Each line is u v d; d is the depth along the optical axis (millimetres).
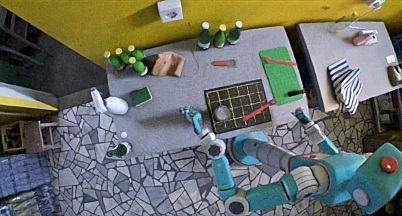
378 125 1589
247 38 881
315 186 433
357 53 869
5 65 1281
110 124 1689
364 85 853
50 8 416
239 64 871
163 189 1640
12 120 1484
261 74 867
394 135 1342
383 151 298
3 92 994
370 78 857
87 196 1629
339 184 412
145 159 1663
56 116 1695
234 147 1520
